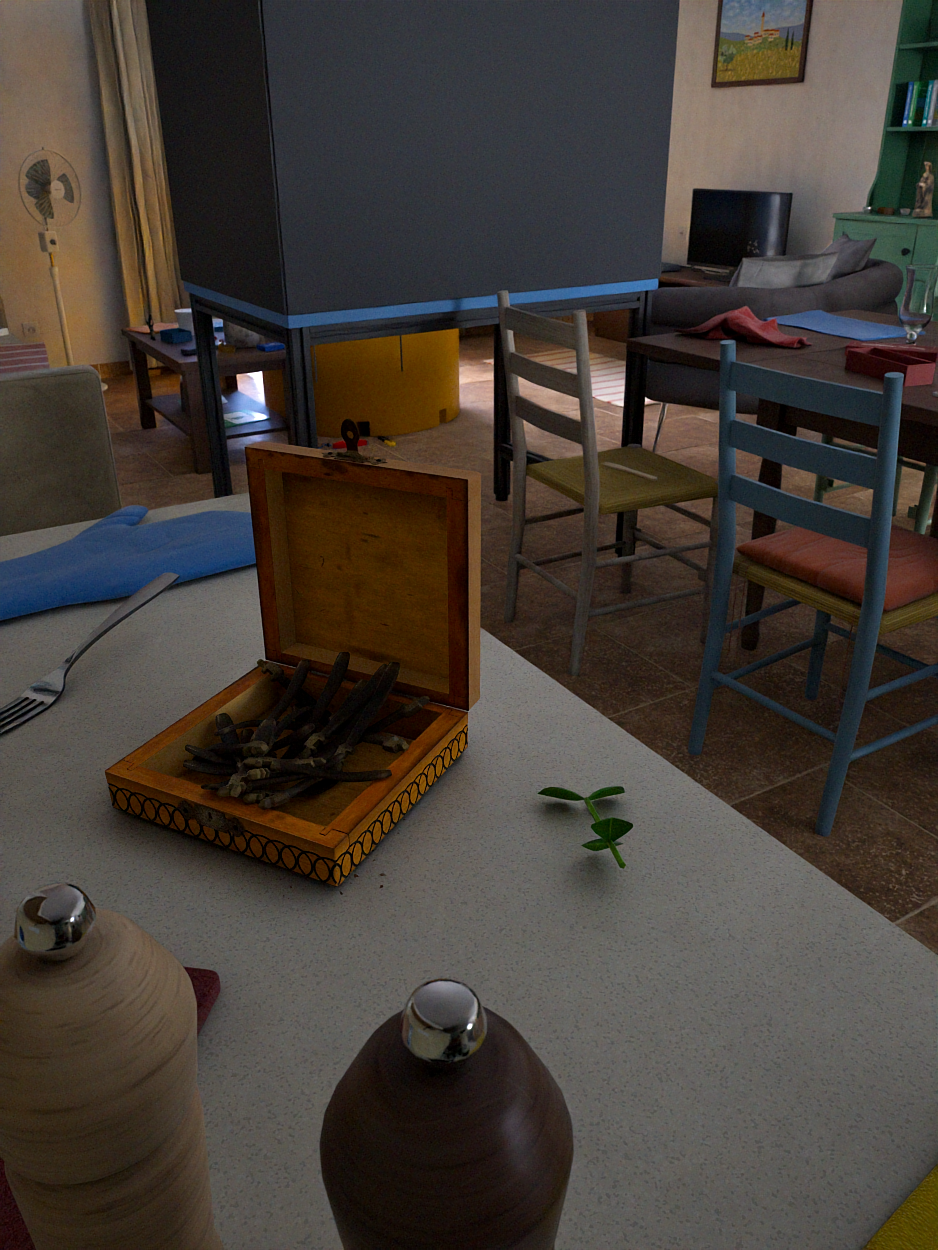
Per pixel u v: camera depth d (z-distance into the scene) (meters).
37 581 0.812
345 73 2.219
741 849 0.528
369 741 0.584
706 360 2.487
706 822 0.549
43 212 5.023
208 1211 0.269
